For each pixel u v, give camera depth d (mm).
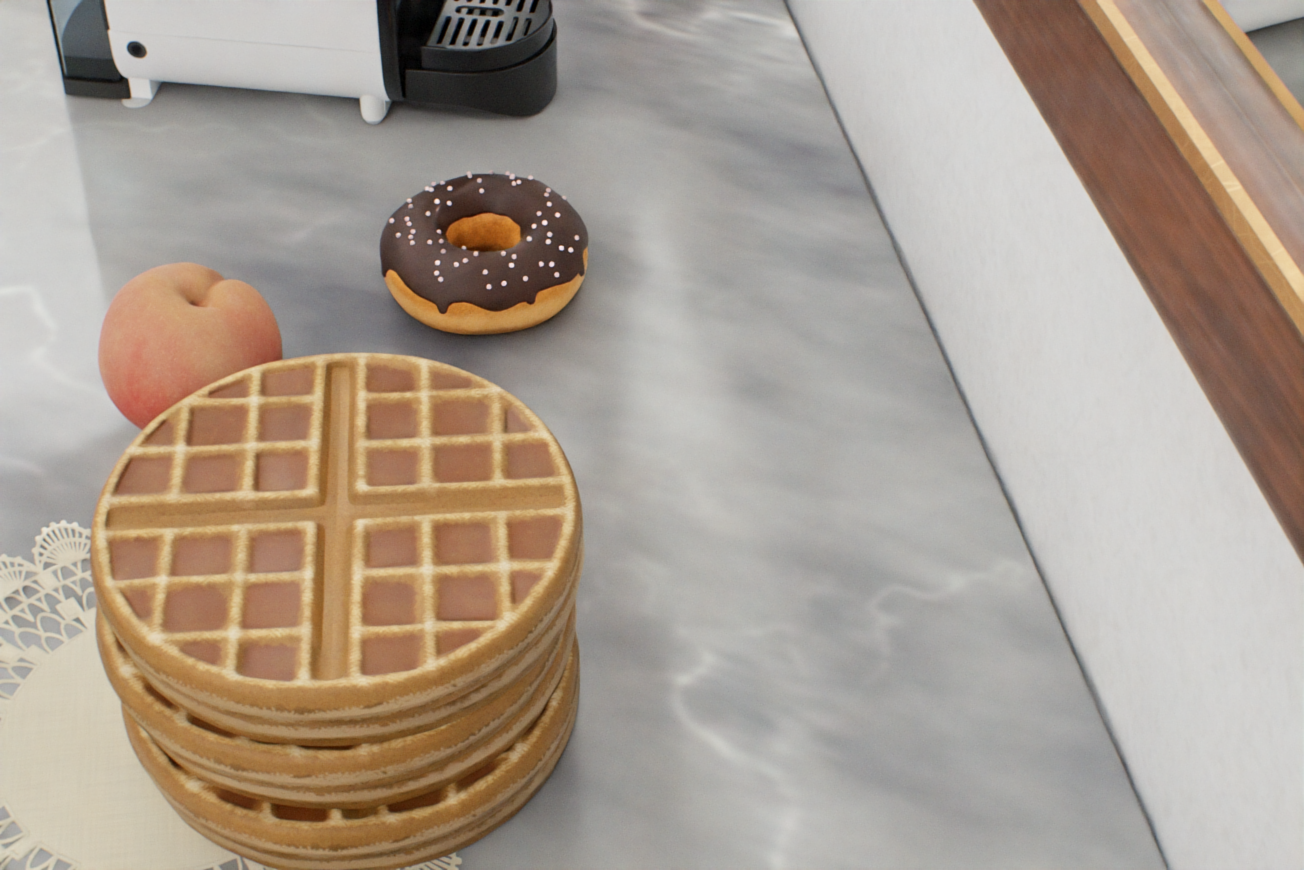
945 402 888
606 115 1058
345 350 902
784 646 773
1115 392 719
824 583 800
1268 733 617
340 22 989
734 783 722
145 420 818
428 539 657
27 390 874
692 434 866
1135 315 693
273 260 952
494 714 654
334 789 641
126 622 625
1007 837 706
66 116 1043
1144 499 702
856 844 702
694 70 1096
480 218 936
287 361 725
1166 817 708
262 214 980
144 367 801
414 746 638
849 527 825
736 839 703
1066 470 779
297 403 708
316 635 626
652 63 1100
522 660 651
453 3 1049
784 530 822
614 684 756
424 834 663
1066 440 776
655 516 826
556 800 713
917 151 938
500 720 658
